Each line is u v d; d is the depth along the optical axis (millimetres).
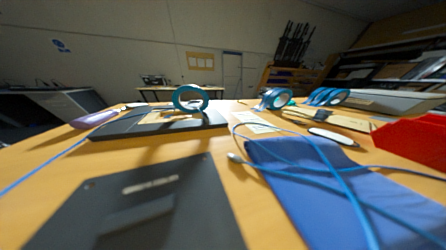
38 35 1296
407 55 1936
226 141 171
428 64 1659
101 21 1345
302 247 65
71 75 1635
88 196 86
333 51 2576
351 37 2434
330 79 2845
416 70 1752
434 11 1703
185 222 72
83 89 1565
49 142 156
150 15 1416
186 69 2002
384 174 118
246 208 83
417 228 68
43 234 65
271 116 293
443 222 73
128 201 84
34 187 94
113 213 76
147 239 64
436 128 120
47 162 118
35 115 1646
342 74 2620
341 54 2703
